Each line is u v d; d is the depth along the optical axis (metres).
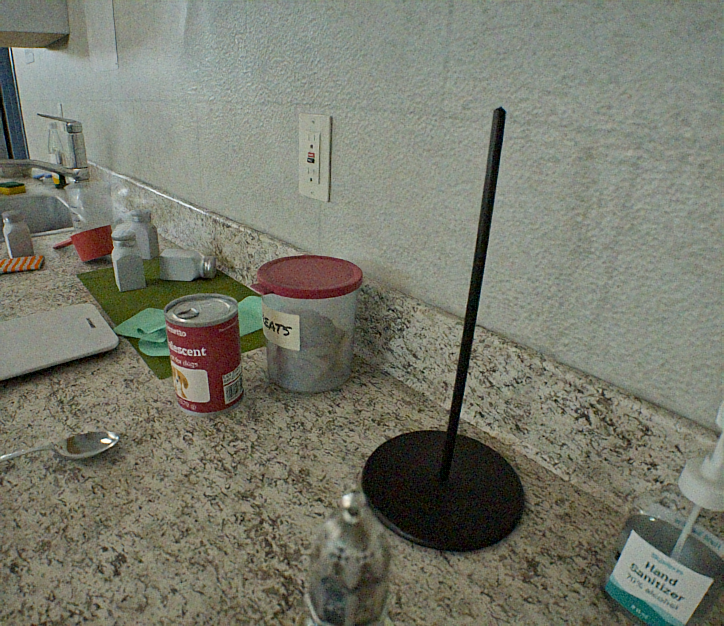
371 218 0.596
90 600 0.304
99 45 1.263
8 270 0.852
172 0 0.863
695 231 0.331
